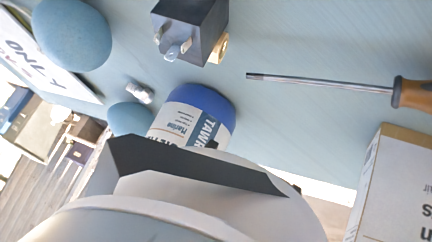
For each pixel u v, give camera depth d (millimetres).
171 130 256
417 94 137
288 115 265
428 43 131
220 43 185
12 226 4538
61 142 5193
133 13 227
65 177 4675
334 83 166
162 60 275
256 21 180
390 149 195
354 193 2539
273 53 200
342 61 176
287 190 84
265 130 313
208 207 63
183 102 268
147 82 335
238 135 358
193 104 266
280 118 276
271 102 258
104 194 51
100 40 226
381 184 186
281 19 169
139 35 253
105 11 240
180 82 300
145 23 233
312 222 79
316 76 200
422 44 134
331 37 163
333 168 322
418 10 119
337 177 339
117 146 53
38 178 4902
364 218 178
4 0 269
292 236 66
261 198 73
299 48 184
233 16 185
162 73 299
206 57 174
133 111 383
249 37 196
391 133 201
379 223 174
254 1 166
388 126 204
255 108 280
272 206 72
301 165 355
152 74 311
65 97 579
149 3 208
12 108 4581
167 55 162
